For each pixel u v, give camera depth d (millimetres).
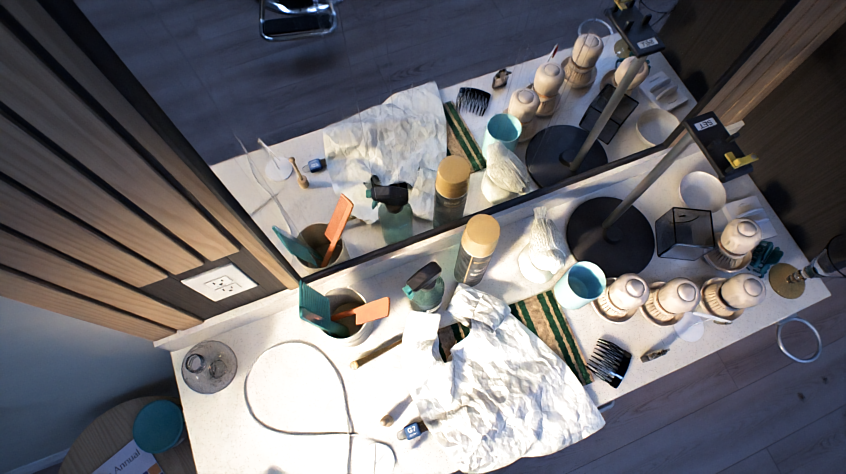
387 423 821
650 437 1577
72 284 550
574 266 861
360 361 868
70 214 447
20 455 1302
